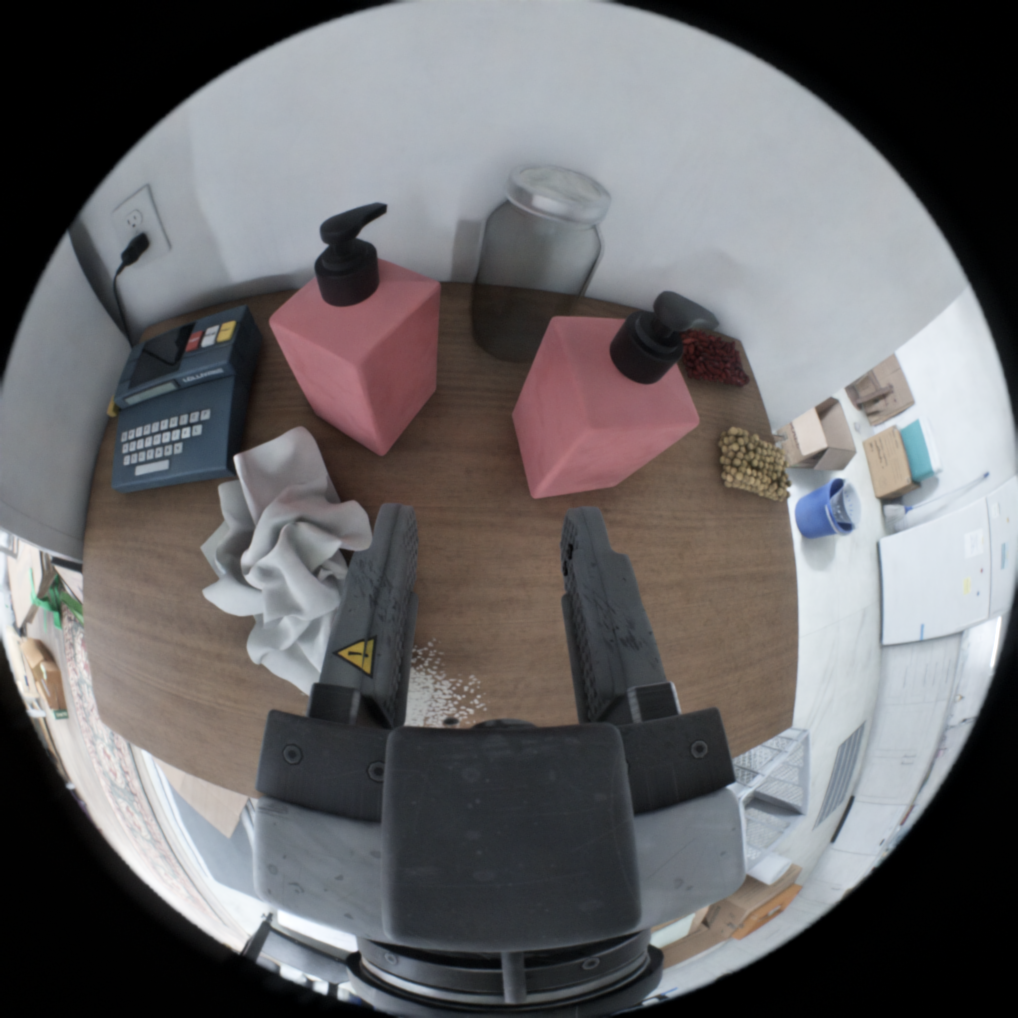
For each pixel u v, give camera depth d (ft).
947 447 3.577
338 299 0.535
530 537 0.967
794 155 0.370
